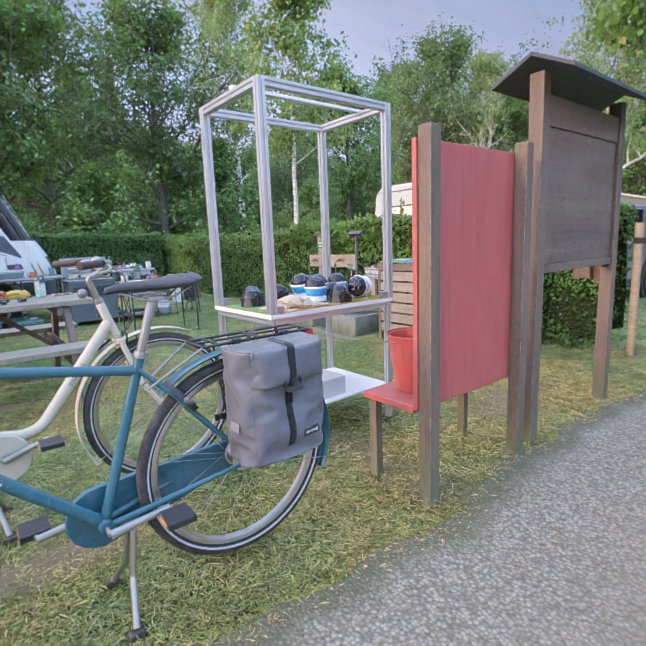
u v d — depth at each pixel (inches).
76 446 102.71
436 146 65.46
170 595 57.48
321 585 58.22
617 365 146.85
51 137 559.68
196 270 415.32
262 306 97.45
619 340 163.16
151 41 565.39
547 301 169.96
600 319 115.32
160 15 562.79
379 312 200.78
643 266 280.97
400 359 79.14
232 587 57.46
